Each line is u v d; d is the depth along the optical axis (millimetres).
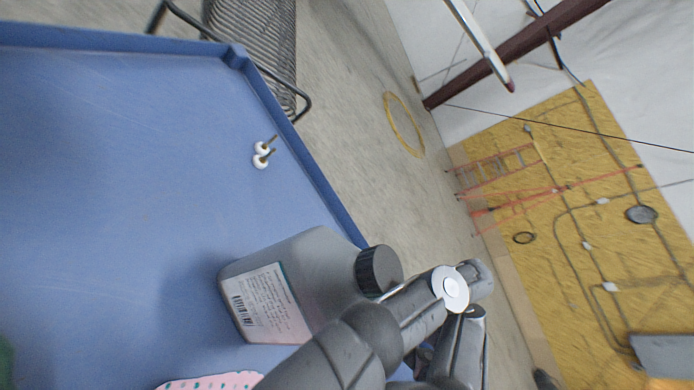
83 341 203
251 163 394
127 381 213
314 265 191
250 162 393
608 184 3679
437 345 102
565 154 4004
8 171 207
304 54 2328
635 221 3472
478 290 110
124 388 210
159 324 242
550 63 4173
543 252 4169
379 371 72
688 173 3237
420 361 153
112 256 235
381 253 181
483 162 4792
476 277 114
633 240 3507
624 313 3551
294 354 75
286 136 469
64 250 214
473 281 111
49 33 243
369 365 71
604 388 3669
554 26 3961
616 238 3616
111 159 262
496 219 4633
